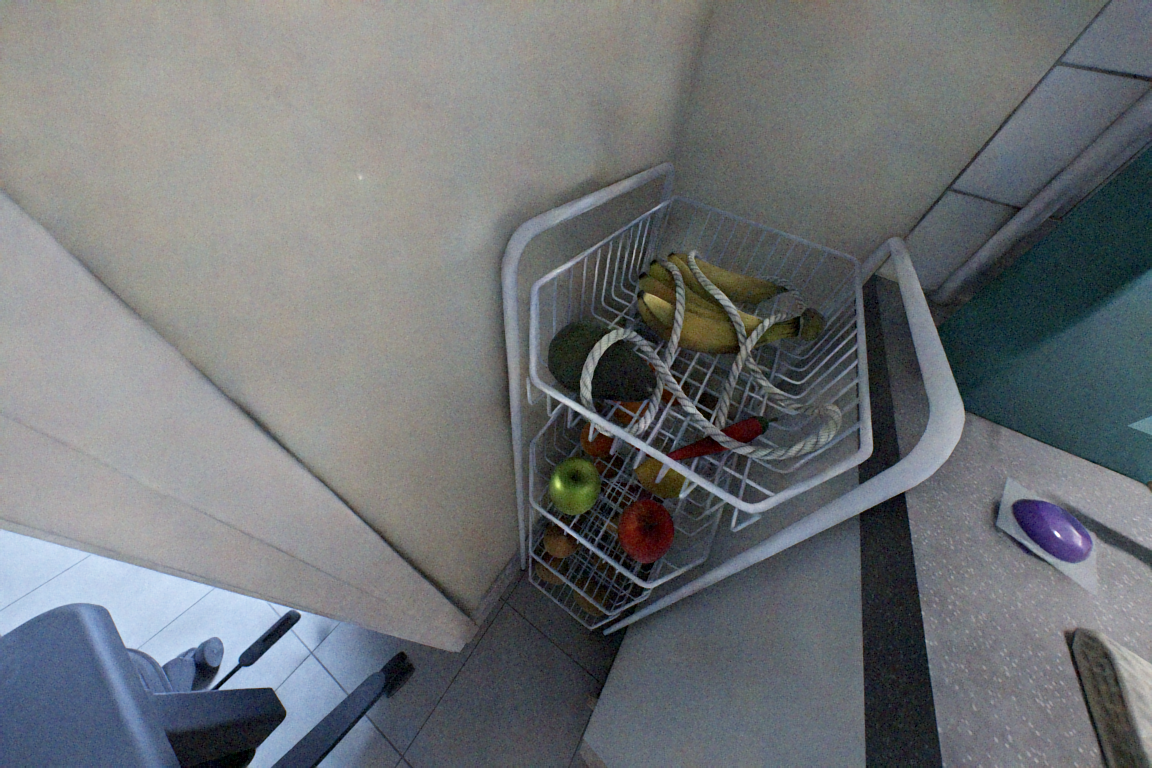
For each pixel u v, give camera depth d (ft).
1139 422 0.703
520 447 1.359
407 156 0.539
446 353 0.846
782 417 1.573
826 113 1.223
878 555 0.629
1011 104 1.008
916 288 0.823
